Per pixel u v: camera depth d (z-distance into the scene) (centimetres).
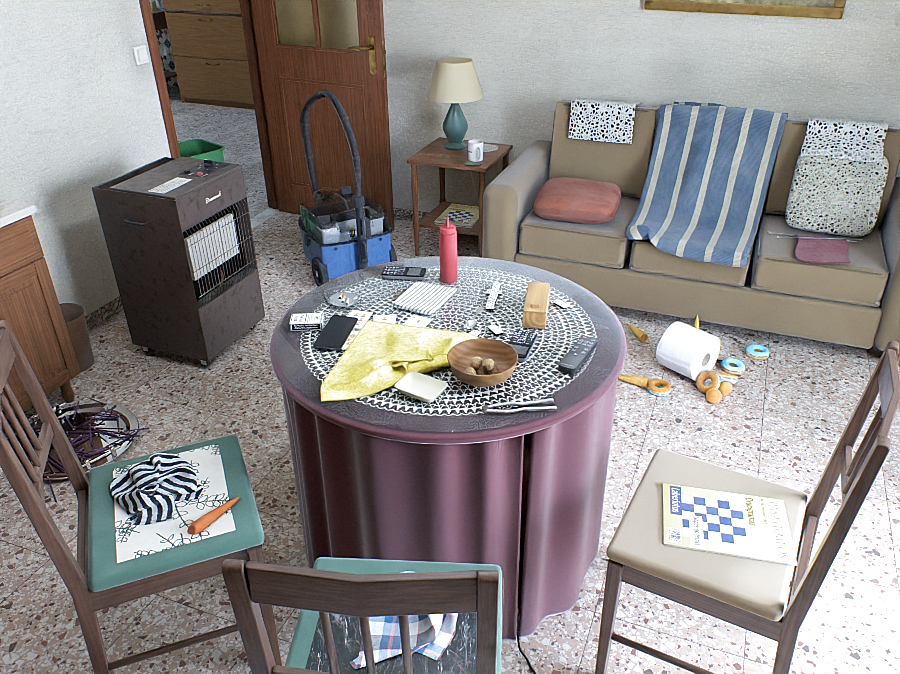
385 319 209.2
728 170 347.5
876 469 135.4
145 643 208.3
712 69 367.0
